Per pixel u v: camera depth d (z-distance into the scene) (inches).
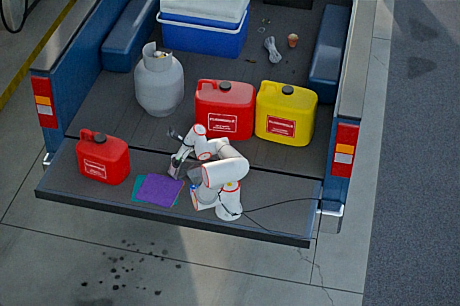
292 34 206.48
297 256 195.05
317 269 191.84
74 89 181.95
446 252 195.87
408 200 210.25
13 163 219.88
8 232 199.65
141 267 191.79
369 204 209.06
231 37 198.06
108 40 195.44
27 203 207.86
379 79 252.30
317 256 195.07
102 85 194.36
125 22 201.90
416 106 241.80
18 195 210.11
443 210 207.35
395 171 219.03
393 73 255.02
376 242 198.64
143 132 180.75
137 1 210.06
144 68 176.73
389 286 187.61
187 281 188.66
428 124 235.13
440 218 205.08
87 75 189.36
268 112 172.53
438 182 215.69
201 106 172.72
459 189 213.57
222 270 191.44
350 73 166.23
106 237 199.15
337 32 199.34
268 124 174.93
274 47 203.46
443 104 242.84
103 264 192.27
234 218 159.73
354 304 183.50
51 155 184.05
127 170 168.10
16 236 198.66
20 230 200.30
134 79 180.08
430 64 259.49
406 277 189.72
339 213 170.93
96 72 195.71
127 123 183.16
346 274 190.60
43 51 171.65
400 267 192.21
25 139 227.89
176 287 187.20
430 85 250.38
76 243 197.36
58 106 173.73
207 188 145.12
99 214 205.29
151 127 181.93
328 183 170.42
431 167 220.40
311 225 159.11
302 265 192.82
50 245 196.63
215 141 155.24
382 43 268.51
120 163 163.43
